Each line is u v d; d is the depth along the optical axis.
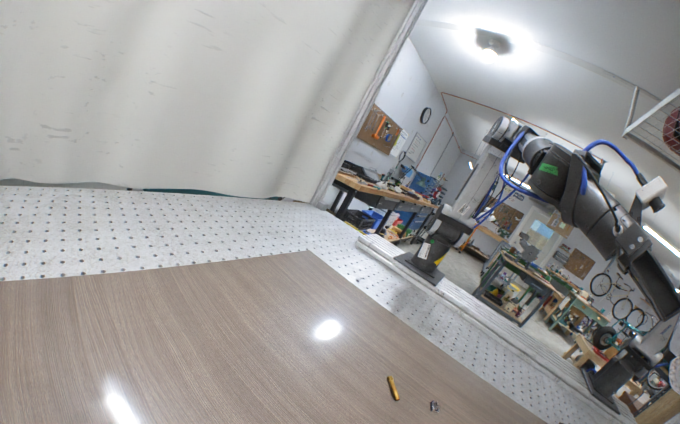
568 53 0.986
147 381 0.153
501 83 2.076
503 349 0.417
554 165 0.210
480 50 1.710
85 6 0.184
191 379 0.176
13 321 0.114
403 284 0.550
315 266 0.470
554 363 0.361
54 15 0.161
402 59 2.303
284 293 0.355
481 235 6.030
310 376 0.231
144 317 0.211
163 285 0.264
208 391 0.172
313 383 0.224
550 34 0.944
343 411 0.200
